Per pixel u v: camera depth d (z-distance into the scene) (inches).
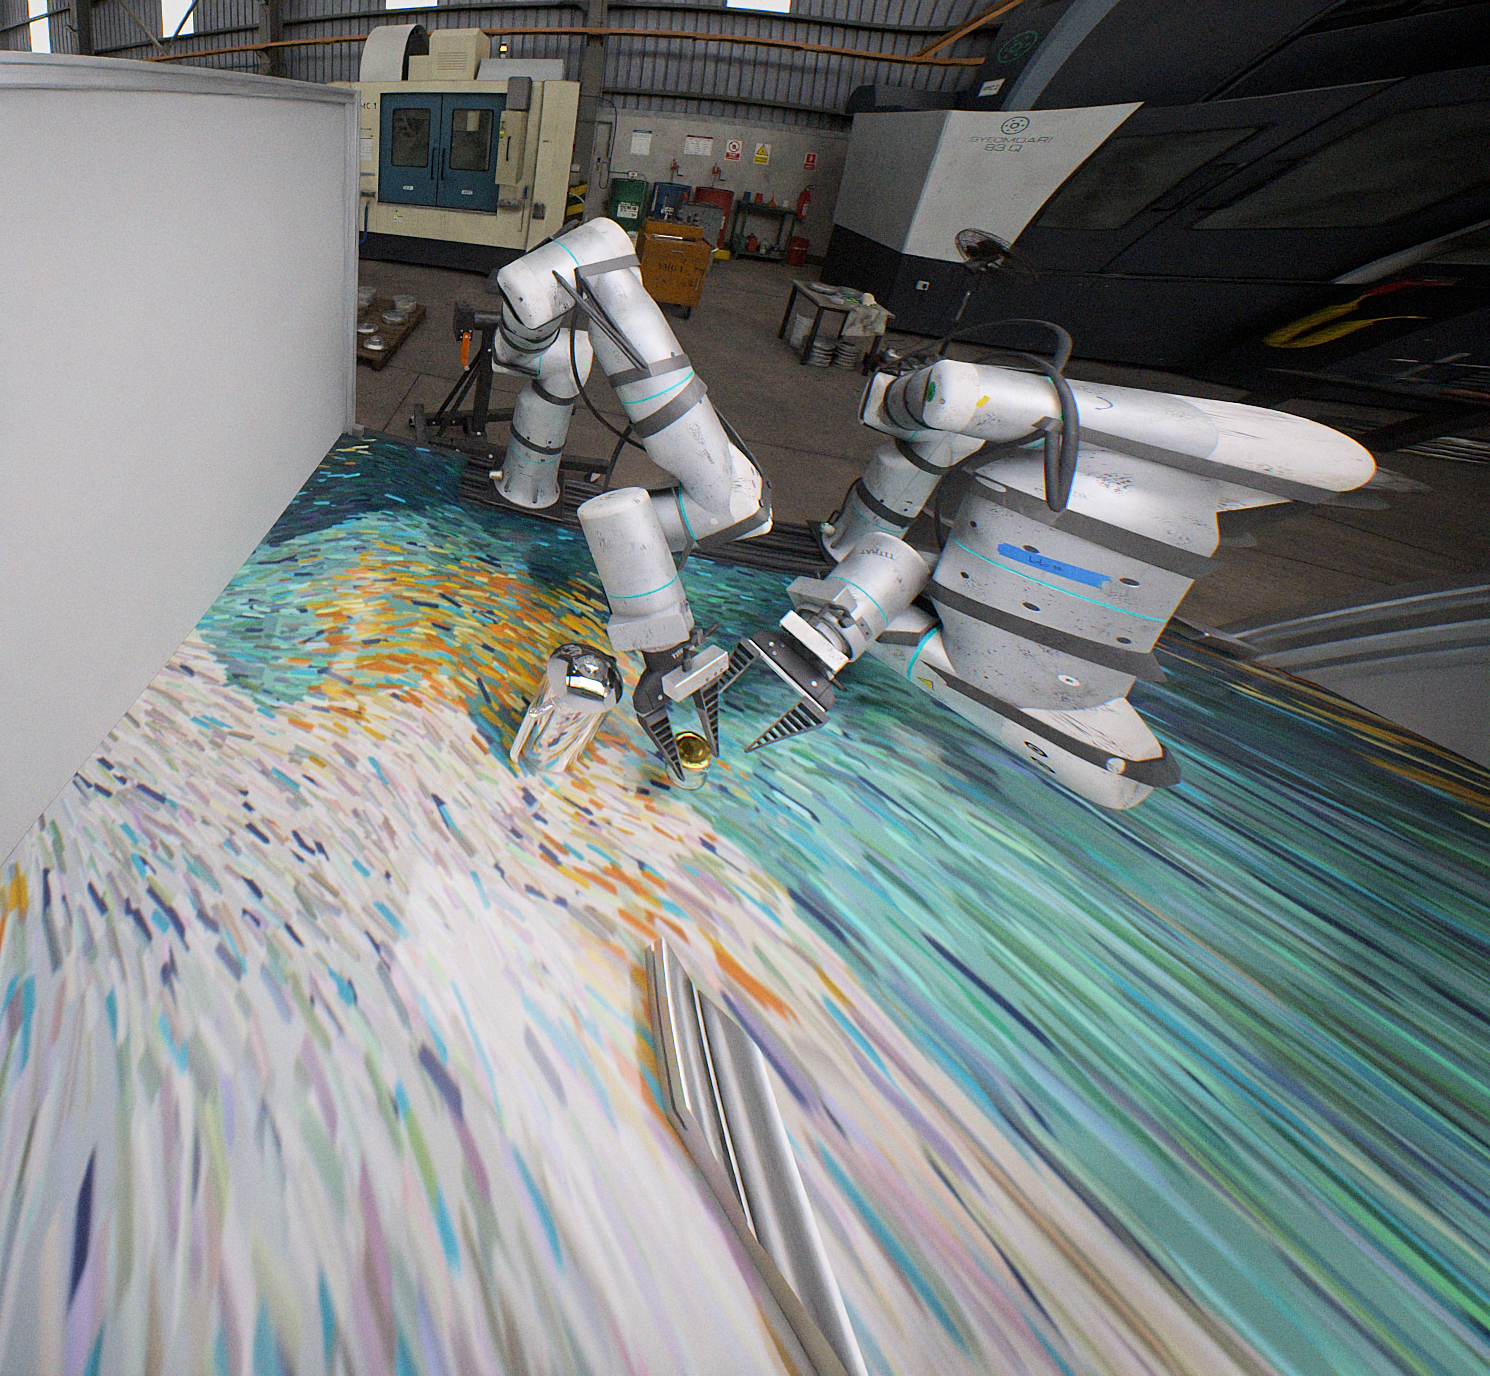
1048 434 15.63
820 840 17.89
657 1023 13.82
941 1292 12.71
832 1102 13.77
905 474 27.69
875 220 167.73
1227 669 26.02
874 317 121.62
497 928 15.96
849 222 189.45
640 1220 12.36
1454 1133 16.38
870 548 21.23
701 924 15.84
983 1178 13.66
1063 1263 13.32
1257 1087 15.87
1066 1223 13.63
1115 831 19.45
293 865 18.55
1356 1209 15.03
